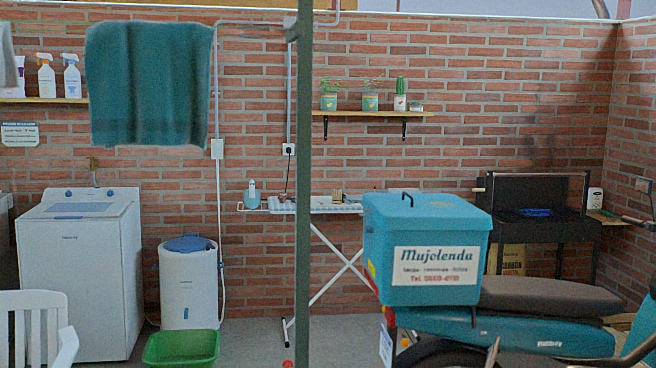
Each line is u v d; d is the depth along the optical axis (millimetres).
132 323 3372
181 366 3029
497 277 2327
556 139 3969
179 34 1664
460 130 3866
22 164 3538
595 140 4006
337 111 3632
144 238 3724
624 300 3832
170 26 1658
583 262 4175
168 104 1682
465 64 3785
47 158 3554
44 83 3353
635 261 3720
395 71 3733
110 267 3143
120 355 3244
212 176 3705
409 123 3813
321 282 3940
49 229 3062
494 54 3799
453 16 3704
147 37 1644
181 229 3744
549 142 3966
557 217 3771
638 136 3683
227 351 3446
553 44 3838
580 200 4078
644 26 3619
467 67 3793
